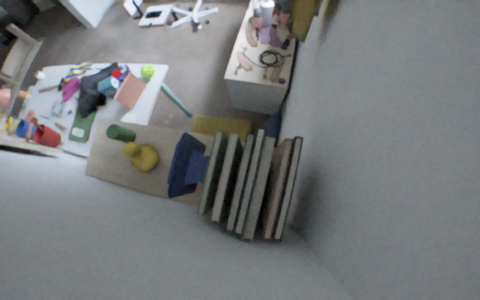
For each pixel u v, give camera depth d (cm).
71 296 6.9
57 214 16.8
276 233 26.7
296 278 17.4
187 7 170.6
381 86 17.8
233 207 28.9
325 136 34.4
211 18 169.7
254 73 105.1
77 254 11.6
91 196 28.8
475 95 6.5
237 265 18.7
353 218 18.8
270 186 33.9
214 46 164.7
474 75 6.3
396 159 14.1
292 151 27.9
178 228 26.5
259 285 15.2
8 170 21.6
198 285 13.4
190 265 16.5
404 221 11.3
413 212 10.7
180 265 16.0
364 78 21.9
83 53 169.4
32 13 186.4
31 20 193.9
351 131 24.0
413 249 9.5
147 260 15.2
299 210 40.2
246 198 26.7
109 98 85.8
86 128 83.2
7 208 11.5
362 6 22.3
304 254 25.0
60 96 87.2
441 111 9.5
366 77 21.4
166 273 14.0
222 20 169.0
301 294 14.2
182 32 167.9
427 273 7.5
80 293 7.6
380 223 14.1
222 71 161.0
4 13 119.7
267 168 27.9
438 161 9.4
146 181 45.5
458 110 7.9
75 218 18.0
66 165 49.9
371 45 20.2
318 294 14.3
